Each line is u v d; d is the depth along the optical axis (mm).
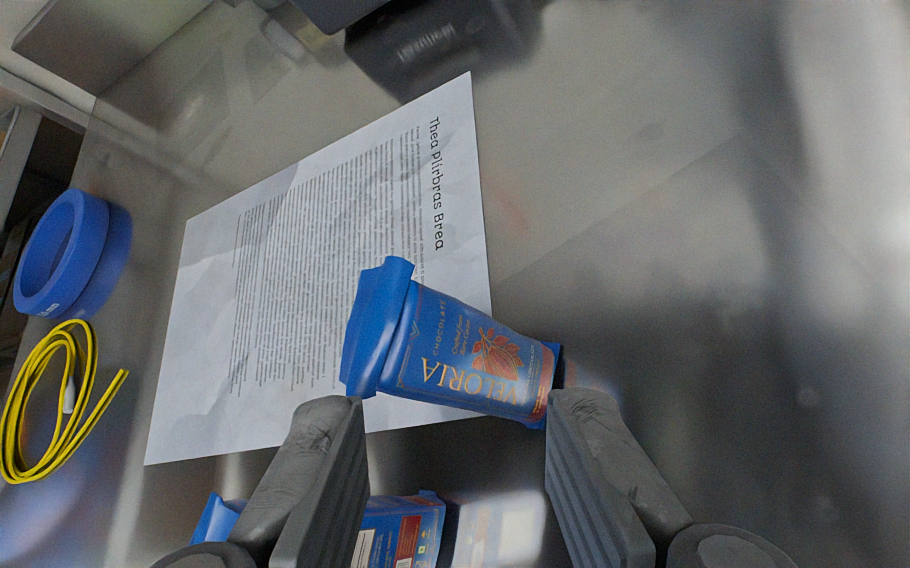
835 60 197
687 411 187
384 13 380
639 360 202
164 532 331
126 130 604
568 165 249
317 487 75
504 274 250
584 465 80
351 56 386
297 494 73
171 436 359
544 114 267
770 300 184
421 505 208
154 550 331
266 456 301
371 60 370
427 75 330
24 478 453
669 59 237
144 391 399
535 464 212
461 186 282
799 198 189
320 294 319
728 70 219
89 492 397
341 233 326
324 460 82
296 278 337
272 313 340
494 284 251
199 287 401
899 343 161
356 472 95
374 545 182
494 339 169
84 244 517
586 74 260
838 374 167
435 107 314
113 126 634
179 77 565
